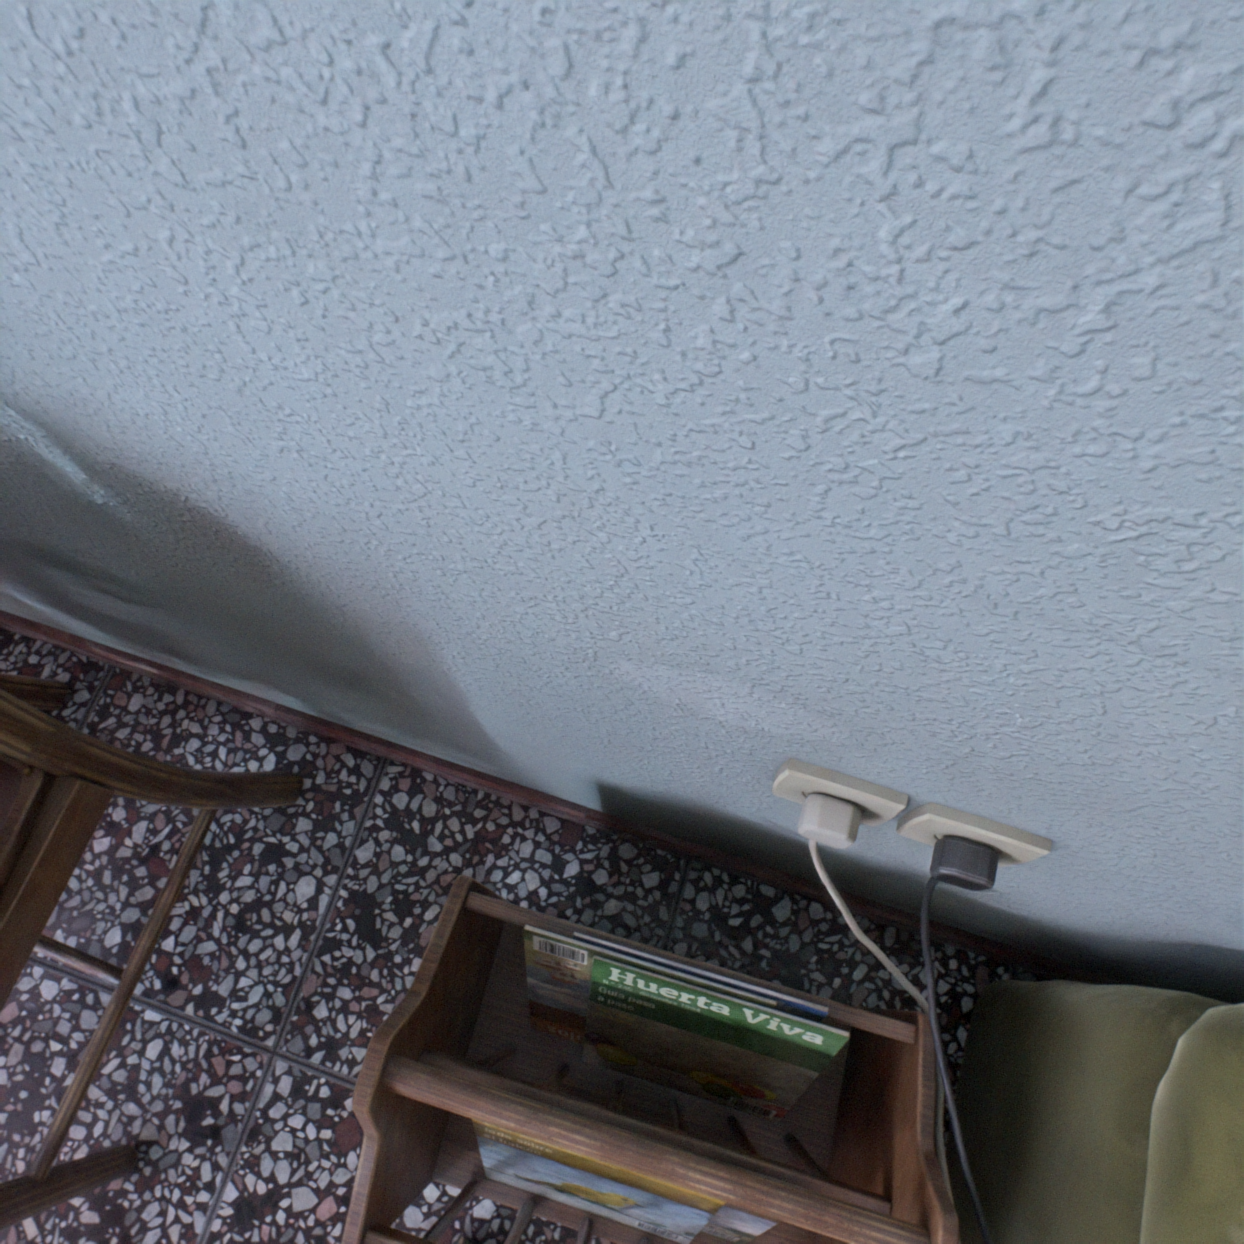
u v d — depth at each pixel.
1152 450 0.209
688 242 0.197
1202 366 0.182
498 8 0.160
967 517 0.259
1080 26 0.132
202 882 1.076
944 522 0.265
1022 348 0.194
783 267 0.195
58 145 0.236
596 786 0.886
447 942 0.721
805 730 0.497
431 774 1.119
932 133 0.155
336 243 0.236
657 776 0.744
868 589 0.320
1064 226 0.164
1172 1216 0.485
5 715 0.612
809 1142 0.898
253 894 1.071
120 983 0.872
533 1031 0.936
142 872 1.081
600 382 0.257
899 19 0.140
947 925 0.987
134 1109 0.993
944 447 0.233
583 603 0.426
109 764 0.735
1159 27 0.129
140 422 0.396
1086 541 0.251
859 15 0.141
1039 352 0.193
